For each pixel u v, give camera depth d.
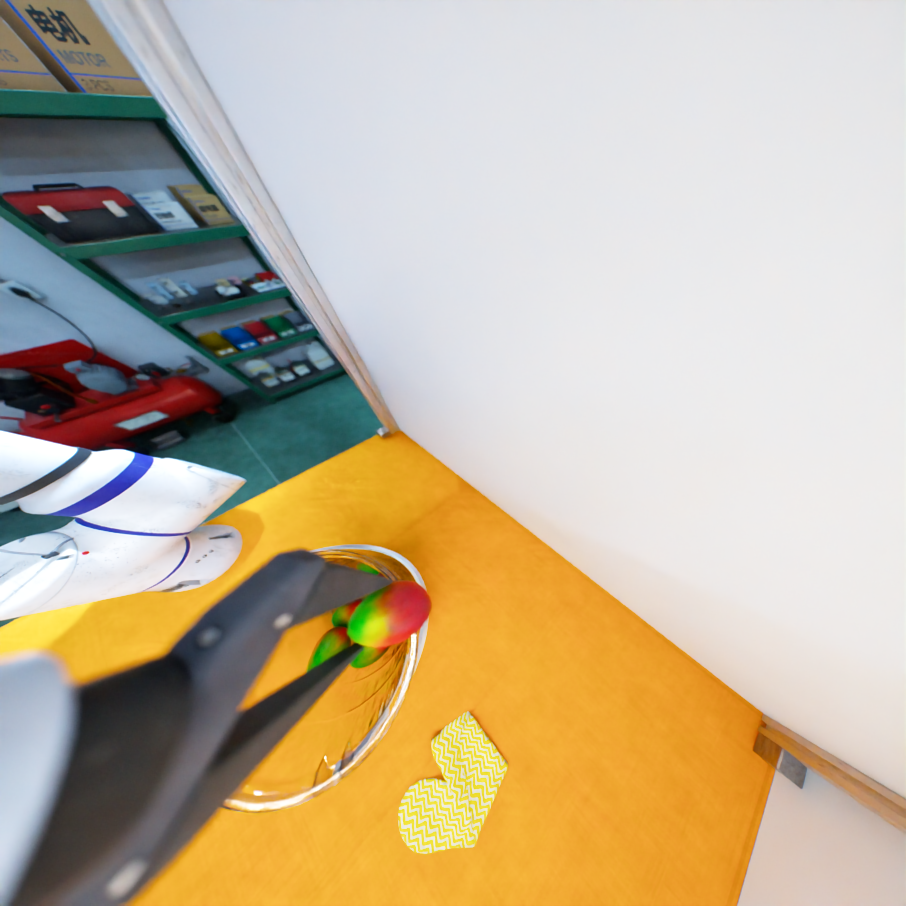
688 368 0.107
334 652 0.378
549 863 0.332
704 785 0.372
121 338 1.421
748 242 0.072
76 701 0.067
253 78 0.150
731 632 0.271
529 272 0.124
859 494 0.099
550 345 0.148
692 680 0.444
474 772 0.374
